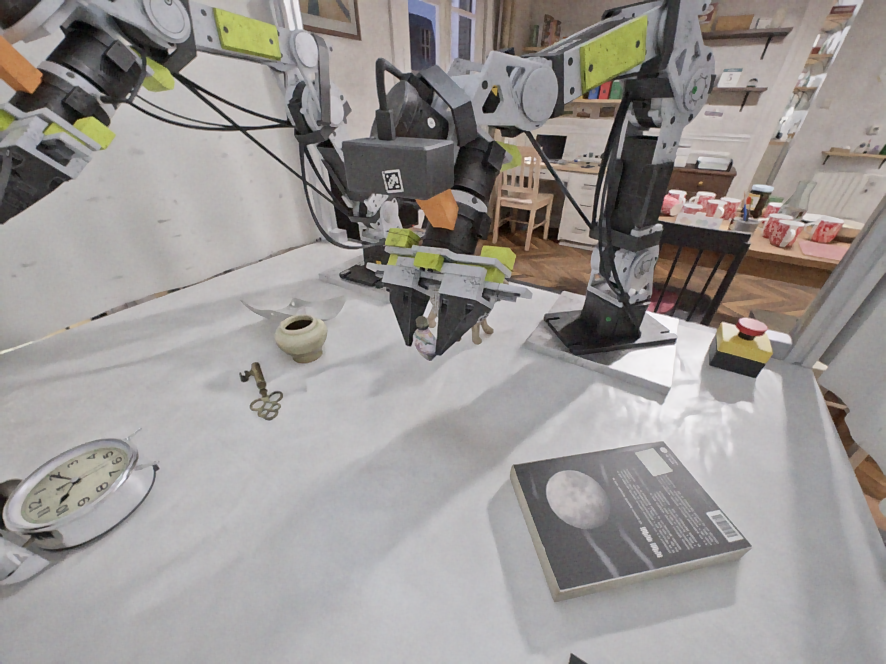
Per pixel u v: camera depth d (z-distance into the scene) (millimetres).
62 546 335
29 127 298
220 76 775
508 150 379
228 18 430
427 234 354
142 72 370
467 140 316
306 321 618
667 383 537
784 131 4566
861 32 3396
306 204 1043
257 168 904
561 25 3227
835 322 555
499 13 2868
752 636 297
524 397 532
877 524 809
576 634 296
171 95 707
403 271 370
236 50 449
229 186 845
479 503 391
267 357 604
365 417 494
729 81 2732
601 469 399
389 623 300
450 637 293
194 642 288
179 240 785
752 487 413
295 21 816
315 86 553
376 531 364
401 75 303
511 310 754
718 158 3028
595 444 461
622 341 612
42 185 316
